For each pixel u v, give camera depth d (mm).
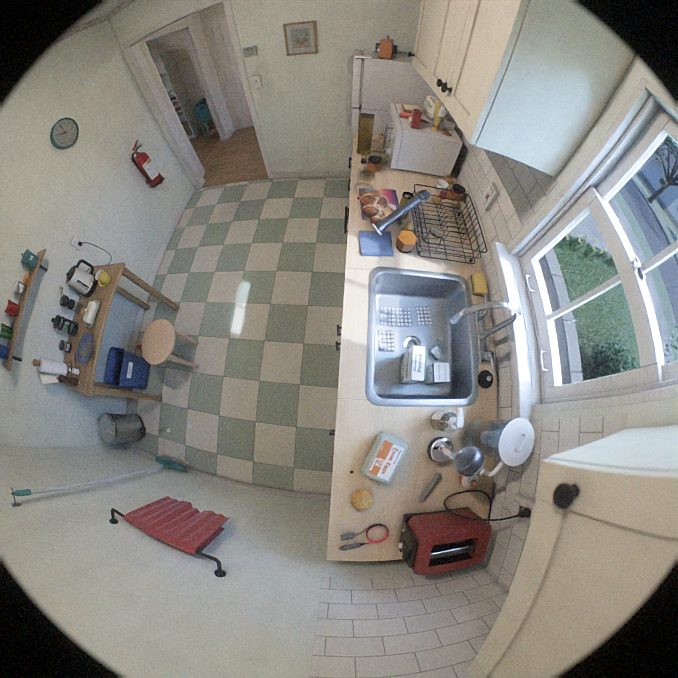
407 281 970
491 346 834
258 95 1332
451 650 182
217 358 1753
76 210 887
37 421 648
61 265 876
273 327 1821
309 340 1789
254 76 1127
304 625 327
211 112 2191
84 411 1114
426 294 1058
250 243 2061
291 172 2255
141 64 669
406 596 455
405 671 143
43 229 645
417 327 1037
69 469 652
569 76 137
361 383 804
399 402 781
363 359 827
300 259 1995
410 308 1062
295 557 698
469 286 907
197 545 540
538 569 142
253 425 1609
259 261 1998
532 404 585
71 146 600
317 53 984
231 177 2389
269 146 1907
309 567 638
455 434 744
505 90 257
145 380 1657
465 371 859
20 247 492
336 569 637
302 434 1594
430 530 516
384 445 678
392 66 787
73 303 971
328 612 392
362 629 317
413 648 220
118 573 266
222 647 179
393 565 656
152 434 1557
